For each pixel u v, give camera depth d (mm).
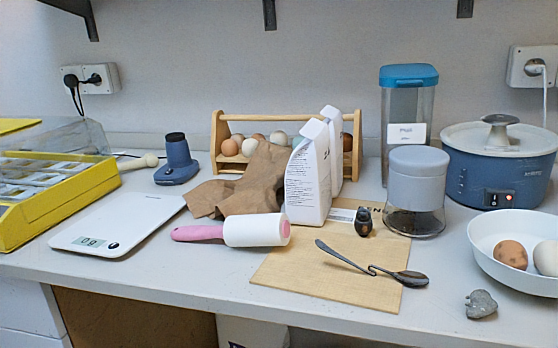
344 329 497
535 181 665
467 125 811
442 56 891
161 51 1096
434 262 580
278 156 876
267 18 971
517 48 800
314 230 679
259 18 981
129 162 1025
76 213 825
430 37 883
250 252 639
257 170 890
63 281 633
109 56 1153
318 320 504
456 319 473
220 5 998
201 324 1265
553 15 800
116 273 614
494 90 885
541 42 823
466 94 905
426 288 528
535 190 674
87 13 1101
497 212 588
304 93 1018
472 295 478
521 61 806
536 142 720
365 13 905
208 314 1308
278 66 1012
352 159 851
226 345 1237
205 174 979
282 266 589
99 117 1248
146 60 1121
